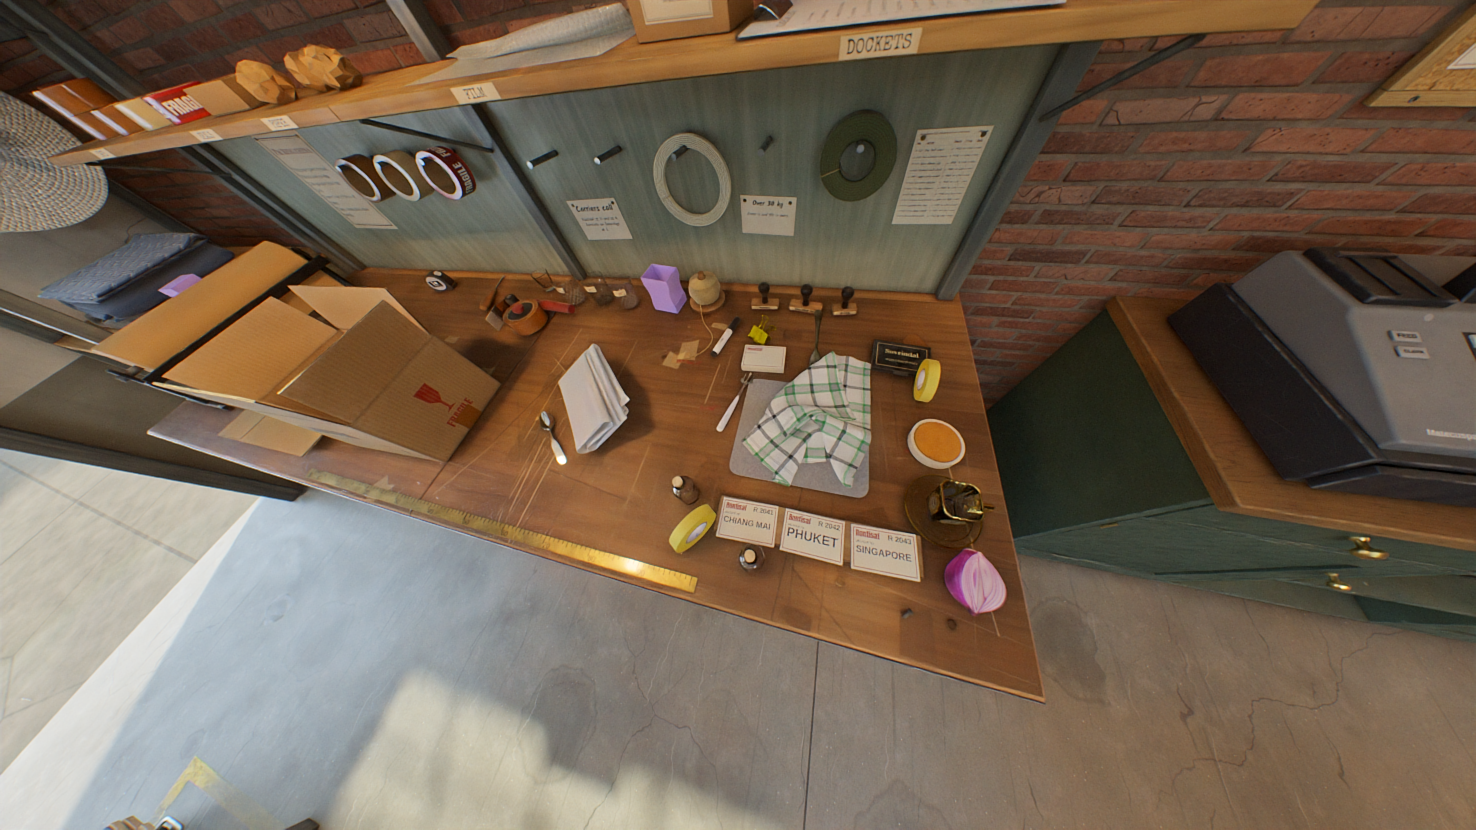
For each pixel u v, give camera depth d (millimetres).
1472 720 828
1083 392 788
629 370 773
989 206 582
